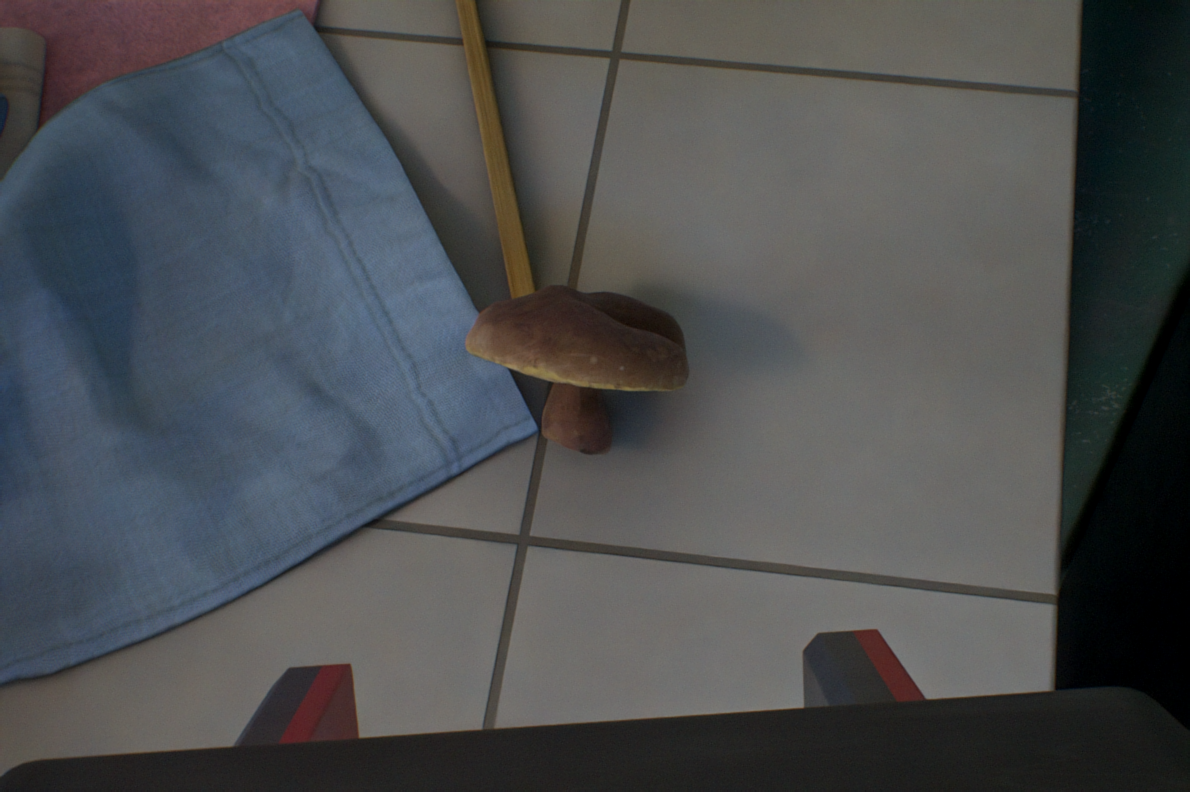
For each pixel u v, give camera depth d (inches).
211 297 17.46
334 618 16.12
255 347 17.23
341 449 16.73
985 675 15.65
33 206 16.83
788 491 16.55
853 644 7.64
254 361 17.16
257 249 17.72
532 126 18.59
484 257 17.86
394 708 15.71
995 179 18.07
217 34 19.17
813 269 17.65
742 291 17.57
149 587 16.16
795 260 17.71
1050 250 17.66
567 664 15.84
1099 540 36.26
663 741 5.20
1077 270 32.14
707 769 5.00
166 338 17.18
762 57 18.90
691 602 16.07
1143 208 30.12
